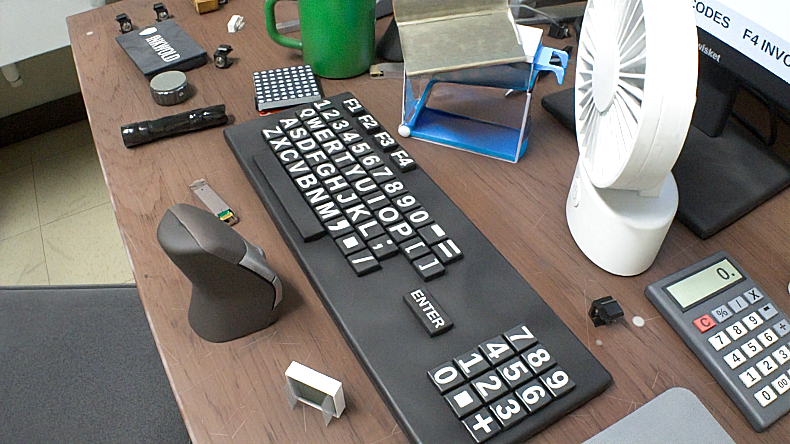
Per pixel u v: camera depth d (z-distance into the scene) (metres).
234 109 0.585
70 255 1.403
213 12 0.746
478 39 0.469
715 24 0.465
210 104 0.591
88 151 1.701
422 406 0.346
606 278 0.437
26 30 1.045
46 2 1.032
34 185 1.588
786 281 0.434
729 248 0.460
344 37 0.590
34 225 1.474
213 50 0.672
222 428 0.346
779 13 0.406
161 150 0.537
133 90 0.611
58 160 1.670
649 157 0.333
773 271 0.442
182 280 0.428
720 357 0.370
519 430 0.334
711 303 0.404
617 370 0.379
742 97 0.634
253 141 0.525
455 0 0.477
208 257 0.337
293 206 0.458
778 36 0.414
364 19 0.589
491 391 0.347
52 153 1.694
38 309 0.720
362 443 0.342
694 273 0.423
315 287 0.414
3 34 1.023
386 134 0.525
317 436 0.345
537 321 0.391
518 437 0.333
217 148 0.540
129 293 0.752
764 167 0.518
